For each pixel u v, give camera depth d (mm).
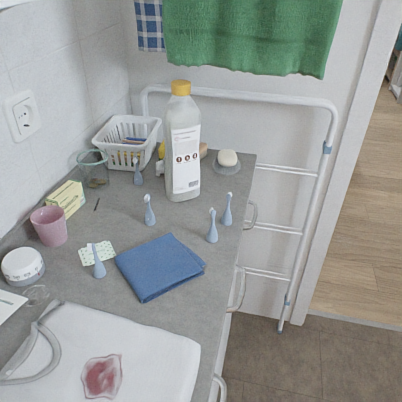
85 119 877
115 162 901
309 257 1335
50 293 597
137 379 465
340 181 1120
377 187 2505
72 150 839
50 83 721
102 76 928
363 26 872
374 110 3676
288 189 1195
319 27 549
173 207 796
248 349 1489
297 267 1298
